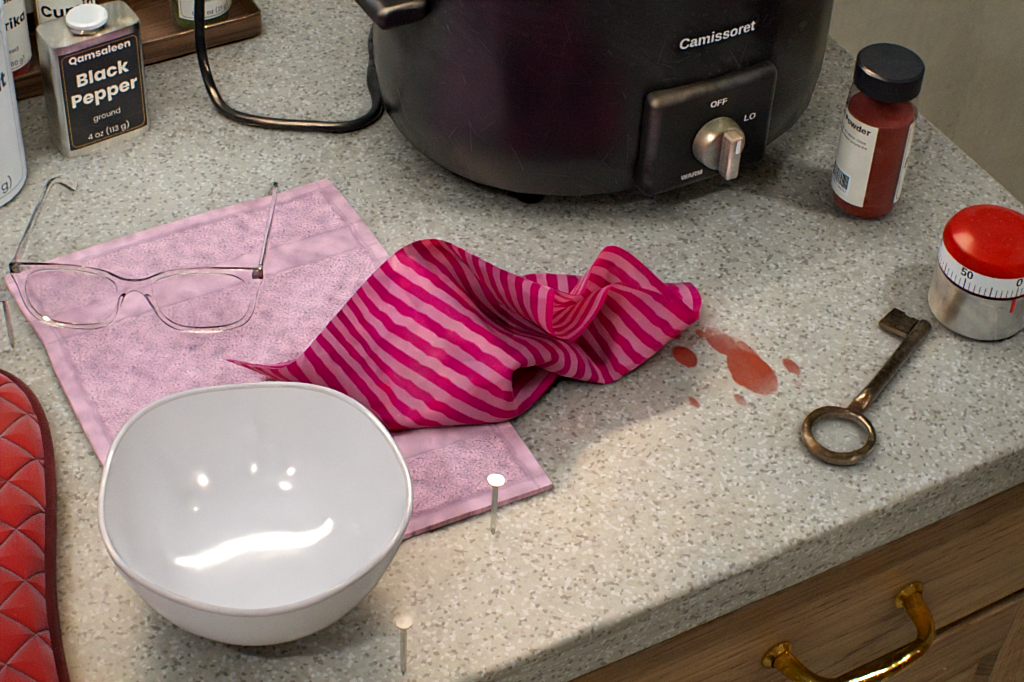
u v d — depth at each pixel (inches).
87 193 44.11
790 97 44.64
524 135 42.13
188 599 31.26
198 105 46.98
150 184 44.45
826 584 39.65
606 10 39.85
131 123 45.52
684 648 38.30
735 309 41.85
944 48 70.52
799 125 47.36
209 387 35.17
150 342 40.03
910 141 43.16
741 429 38.97
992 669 47.49
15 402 37.25
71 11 43.60
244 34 49.11
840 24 66.65
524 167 42.80
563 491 37.44
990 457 38.63
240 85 47.71
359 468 35.28
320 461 35.76
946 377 40.42
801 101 45.41
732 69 42.38
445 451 37.94
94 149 45.33
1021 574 44.54
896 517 38.00
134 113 45.38
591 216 44.16
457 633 34.60
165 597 31.37
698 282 42.50
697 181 43.83
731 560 36.22
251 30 49.15
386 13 40.60
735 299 42.11
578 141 42.19
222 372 39.42
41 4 46.44
